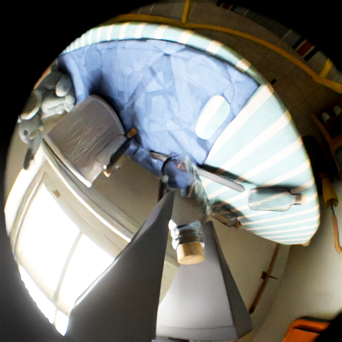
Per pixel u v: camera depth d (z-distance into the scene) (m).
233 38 0.350
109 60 0.093
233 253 0.456
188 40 0.065
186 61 0.087
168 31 0.056
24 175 0.190
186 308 0.054
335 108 0.285
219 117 0.139
